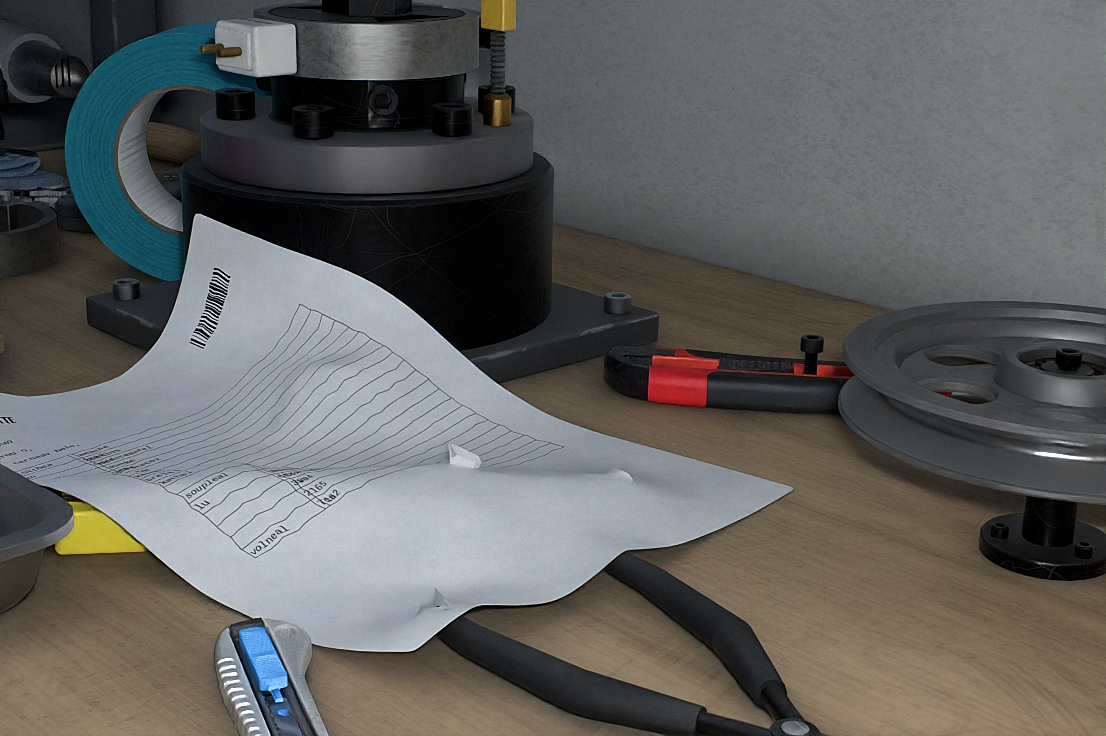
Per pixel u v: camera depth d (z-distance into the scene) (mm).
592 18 1003
